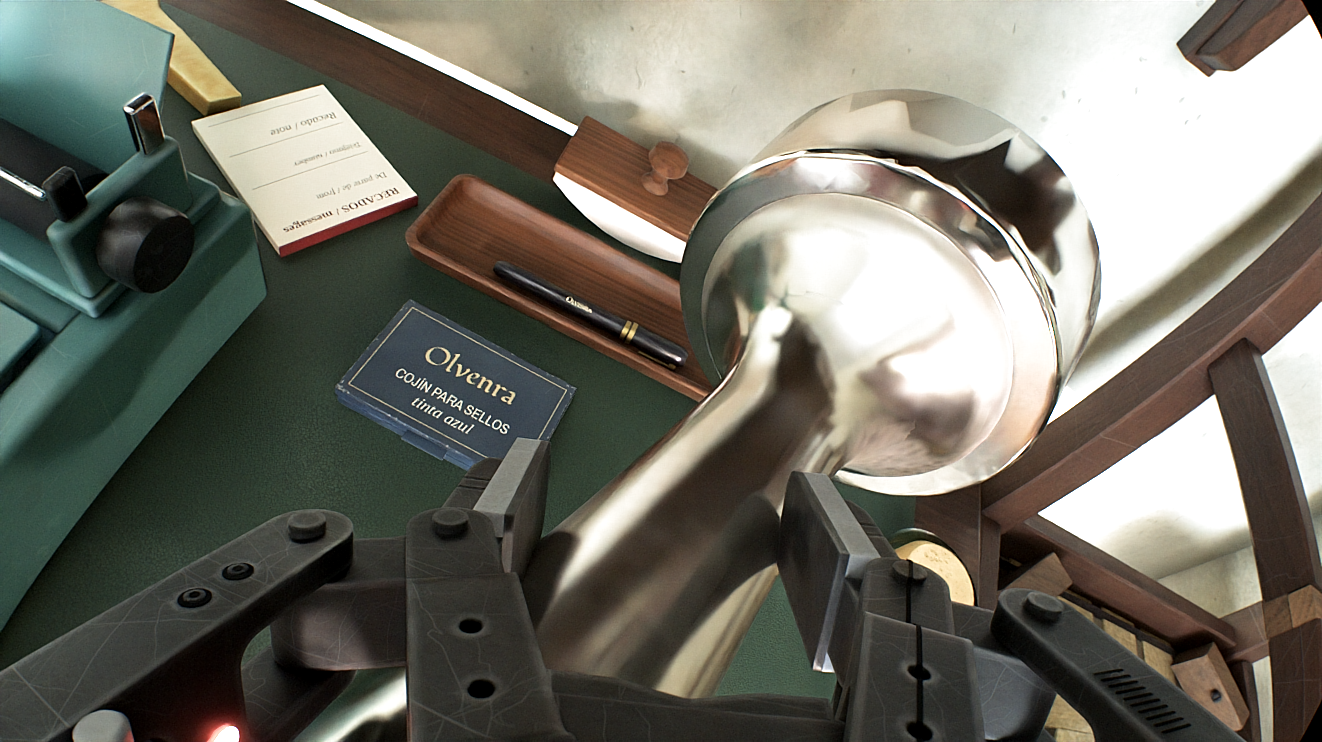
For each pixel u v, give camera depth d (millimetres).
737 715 63
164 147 230
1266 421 316
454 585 69
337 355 354
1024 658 81
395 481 330
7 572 220
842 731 62
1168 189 416
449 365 355
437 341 360
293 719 78
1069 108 403
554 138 507
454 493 112
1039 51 383
